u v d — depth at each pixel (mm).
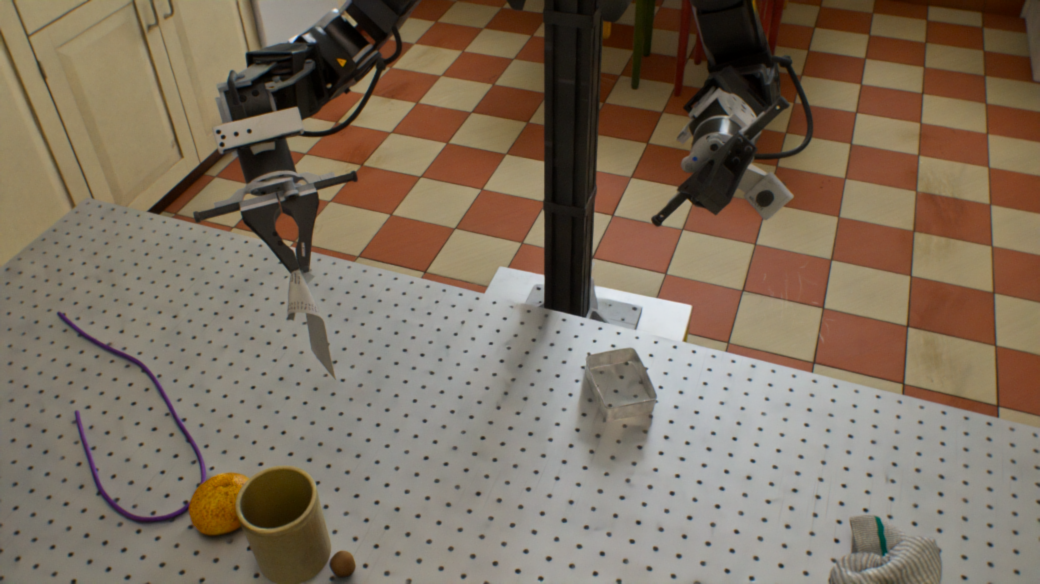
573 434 1054
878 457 1017
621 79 3155
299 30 2927
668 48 3324
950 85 3073
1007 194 2591
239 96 966
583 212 1259
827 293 2290
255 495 907
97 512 987
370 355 1160
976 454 1017
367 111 3033
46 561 942
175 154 2523
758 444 1037
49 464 1039
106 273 1298
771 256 2405
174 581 921
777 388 1100
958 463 1008
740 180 829
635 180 2688
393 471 1020
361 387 1118
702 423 1061
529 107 3026
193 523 957
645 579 910
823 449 1028
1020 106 2959
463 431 1064
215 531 949
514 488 998
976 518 953
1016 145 2783
